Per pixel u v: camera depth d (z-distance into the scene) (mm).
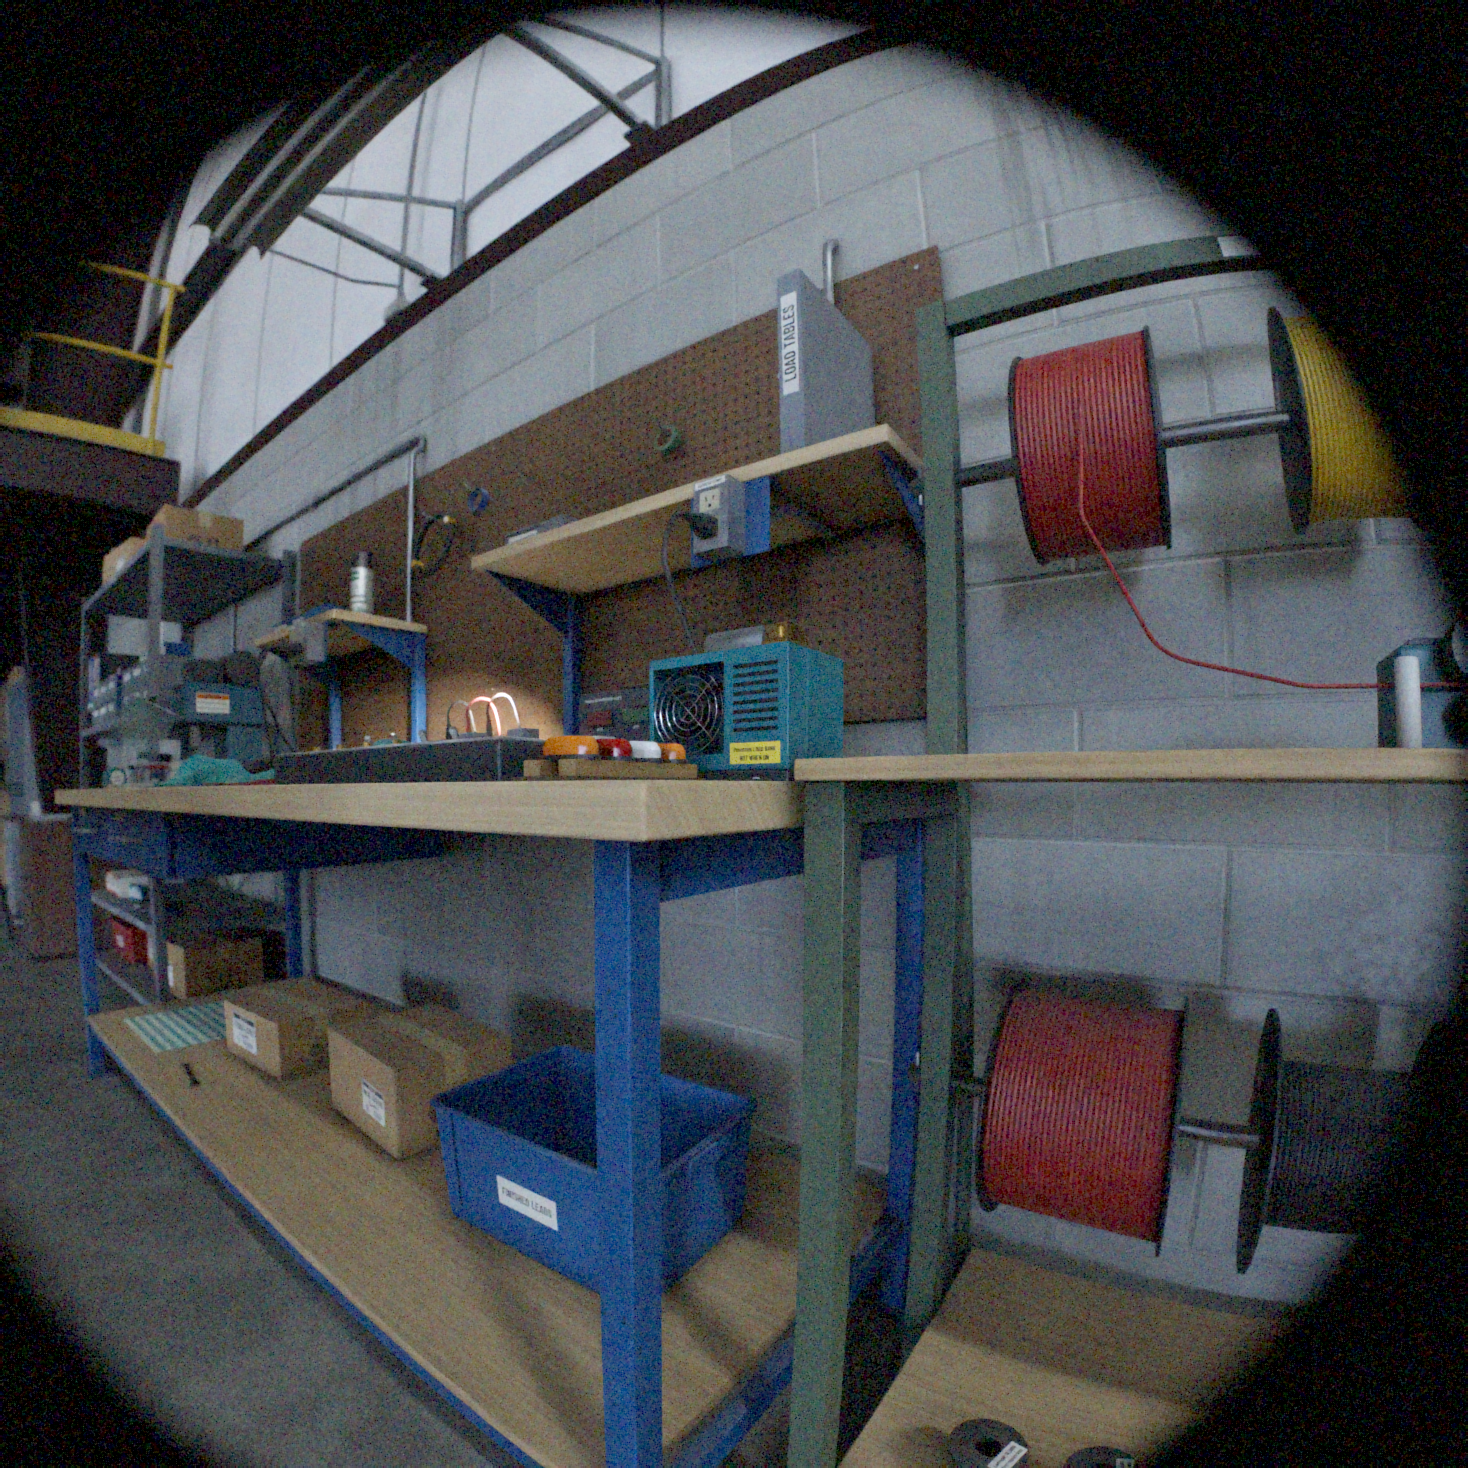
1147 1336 823
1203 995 928
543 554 1337
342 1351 1007
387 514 2151
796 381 971
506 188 2066
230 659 2117
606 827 506
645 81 1676
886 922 1224
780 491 1049
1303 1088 640
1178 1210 941
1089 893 1024
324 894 2528
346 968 2443
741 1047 1420
